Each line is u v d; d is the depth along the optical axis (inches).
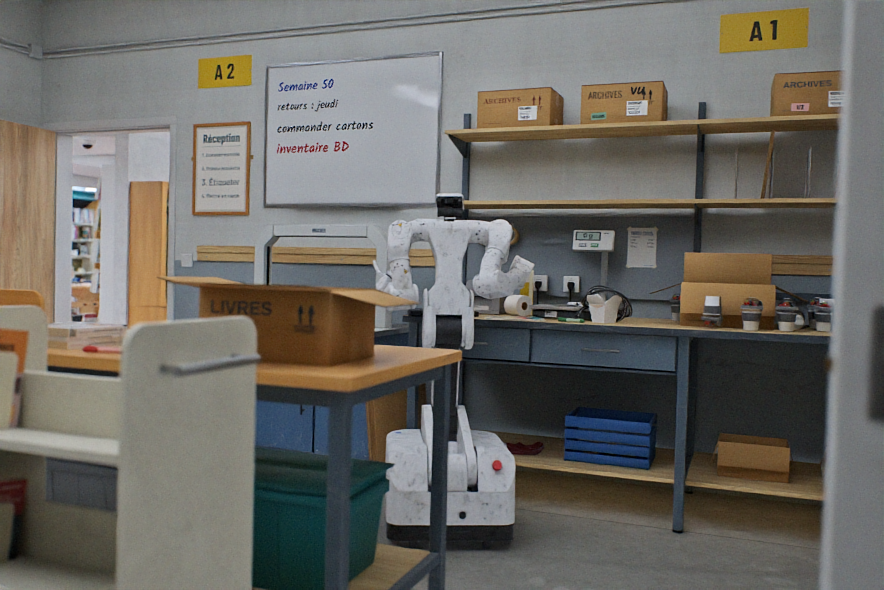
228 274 206.15
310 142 196.42
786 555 128.59
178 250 211.64
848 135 42.20
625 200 156.51
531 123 163.40
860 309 42.22
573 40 173.46
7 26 216.76
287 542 87.27
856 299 42.26
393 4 188.42
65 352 88.60
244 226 204.19
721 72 162.84
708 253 154.44
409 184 187.24
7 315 78.03
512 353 148.48
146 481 60.52
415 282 187.62
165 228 281.92
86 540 70.19
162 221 280.35
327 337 82.18
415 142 186.52
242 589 72.88
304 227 179.77
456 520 125.61
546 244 175.07
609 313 145.67
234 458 71.00
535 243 175.95
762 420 161.19
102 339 95.51
